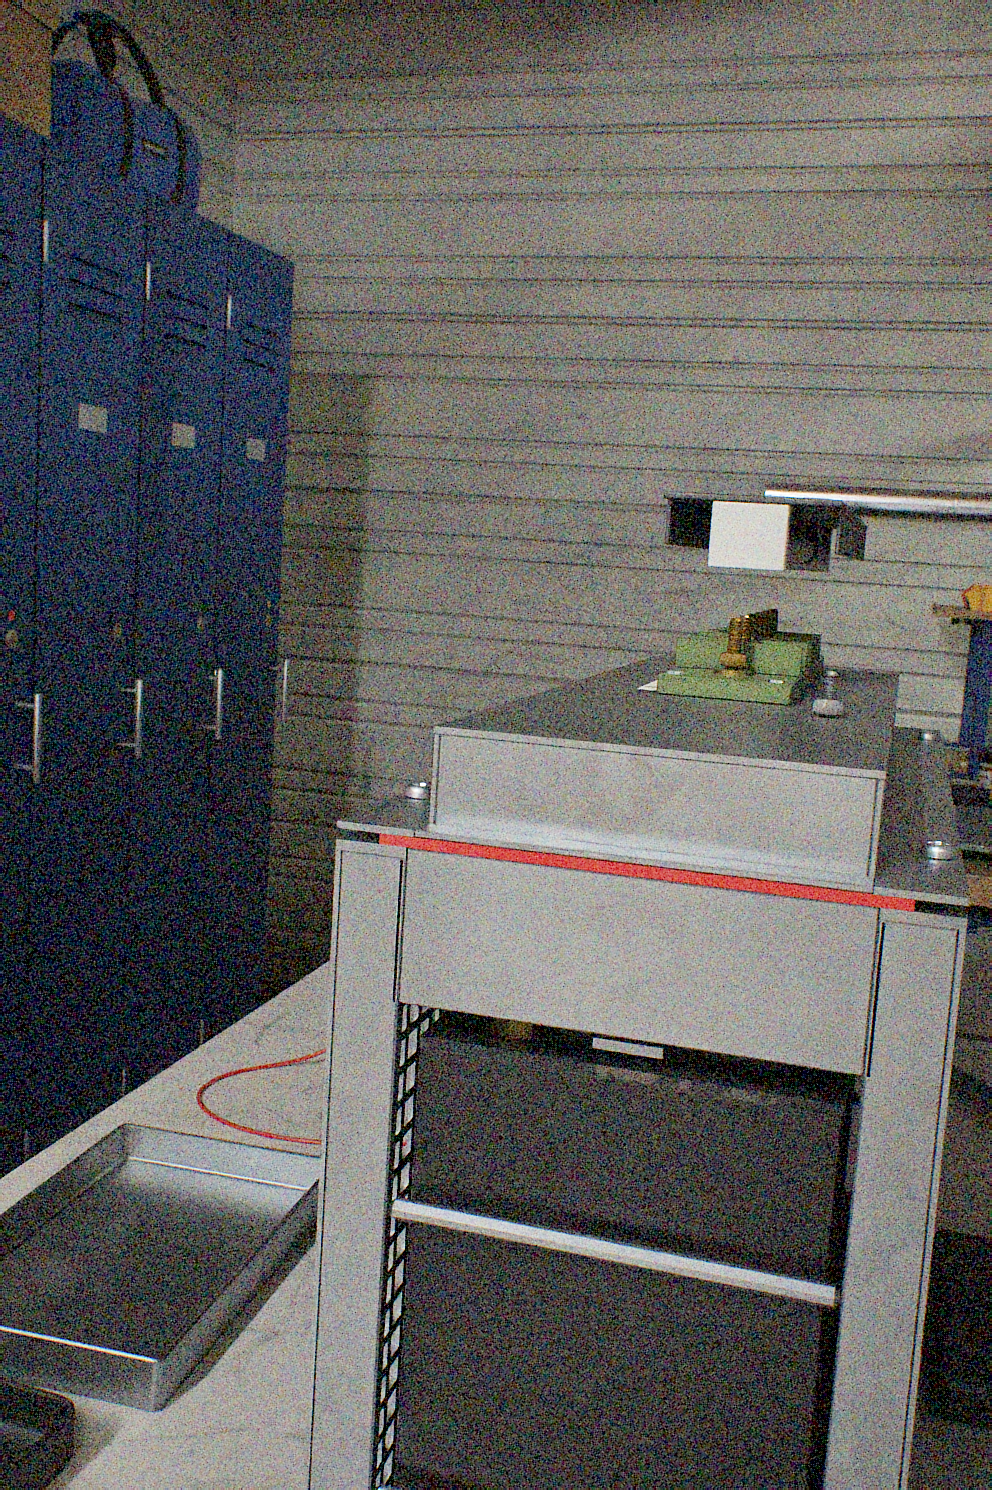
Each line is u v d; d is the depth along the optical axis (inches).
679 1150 15.48
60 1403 23.19
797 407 133.67
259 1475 23.10
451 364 142.66
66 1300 27.61
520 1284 16.19
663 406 137.17
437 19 139.31
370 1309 16.32
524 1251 16.13
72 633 91.20
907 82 128.22
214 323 105.14
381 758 149.42
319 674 150.38
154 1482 22.78
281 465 118.40
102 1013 99.38
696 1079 15.39
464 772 15.79
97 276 90.05
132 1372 24.52
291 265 116.58
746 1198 15.33
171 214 97.88
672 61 133.63
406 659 147.43
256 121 145.70
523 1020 15.41
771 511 21.90
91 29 102.12
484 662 145.07
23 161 81.84
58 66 97.85
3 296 81.25
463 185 140.36
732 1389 15.61
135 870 101.80
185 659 105.83
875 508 27.12
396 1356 19.68
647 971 14.96
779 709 20.08
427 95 140.68
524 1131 15.97
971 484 130.34
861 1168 14.54
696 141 133.66
